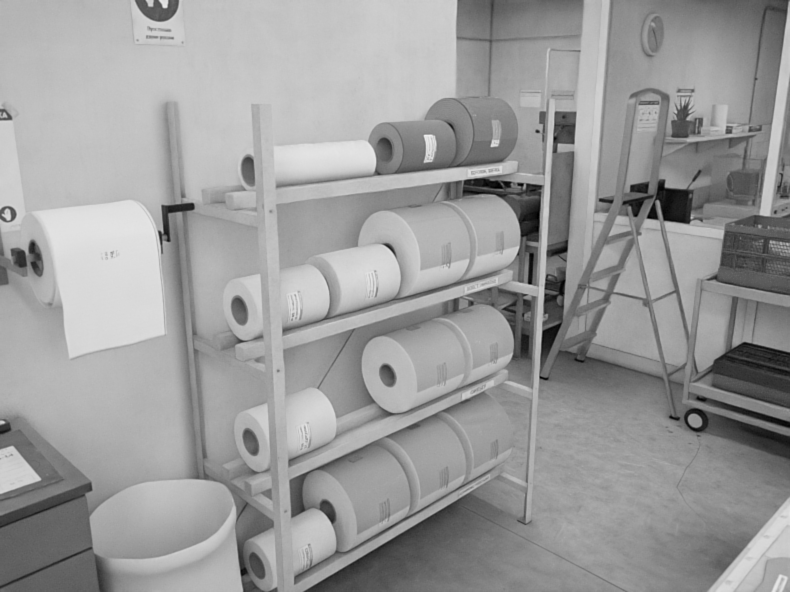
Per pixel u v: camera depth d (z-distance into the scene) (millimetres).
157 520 2138
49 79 1784
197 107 2080
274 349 1853
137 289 1729
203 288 2212
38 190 1817
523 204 4677
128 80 1924
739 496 3167
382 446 2625
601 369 4601
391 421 2467
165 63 1987
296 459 2214
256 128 1705
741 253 3467
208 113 2109
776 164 3758
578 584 2605
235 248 2266
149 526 2131
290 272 2092
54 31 1771
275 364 1865
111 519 2025
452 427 2762
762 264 3416
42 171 1815
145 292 1747
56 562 1573
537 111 8434
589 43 4369
